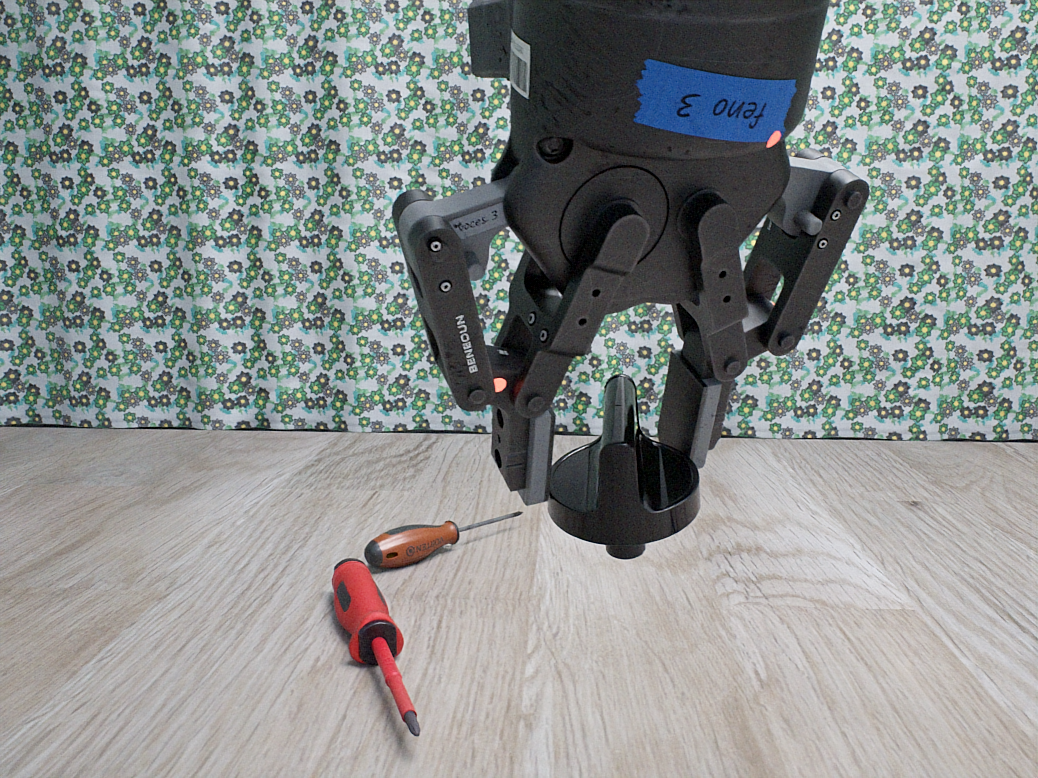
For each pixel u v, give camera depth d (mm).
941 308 1038
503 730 457
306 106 1055
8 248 1108
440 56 1036
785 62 211
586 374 1081
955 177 1016
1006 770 425
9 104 1077
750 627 574
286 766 427
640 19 200
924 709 478
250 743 446
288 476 909
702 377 300
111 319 1099
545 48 216
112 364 1107
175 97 1054
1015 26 991
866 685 503
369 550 654
